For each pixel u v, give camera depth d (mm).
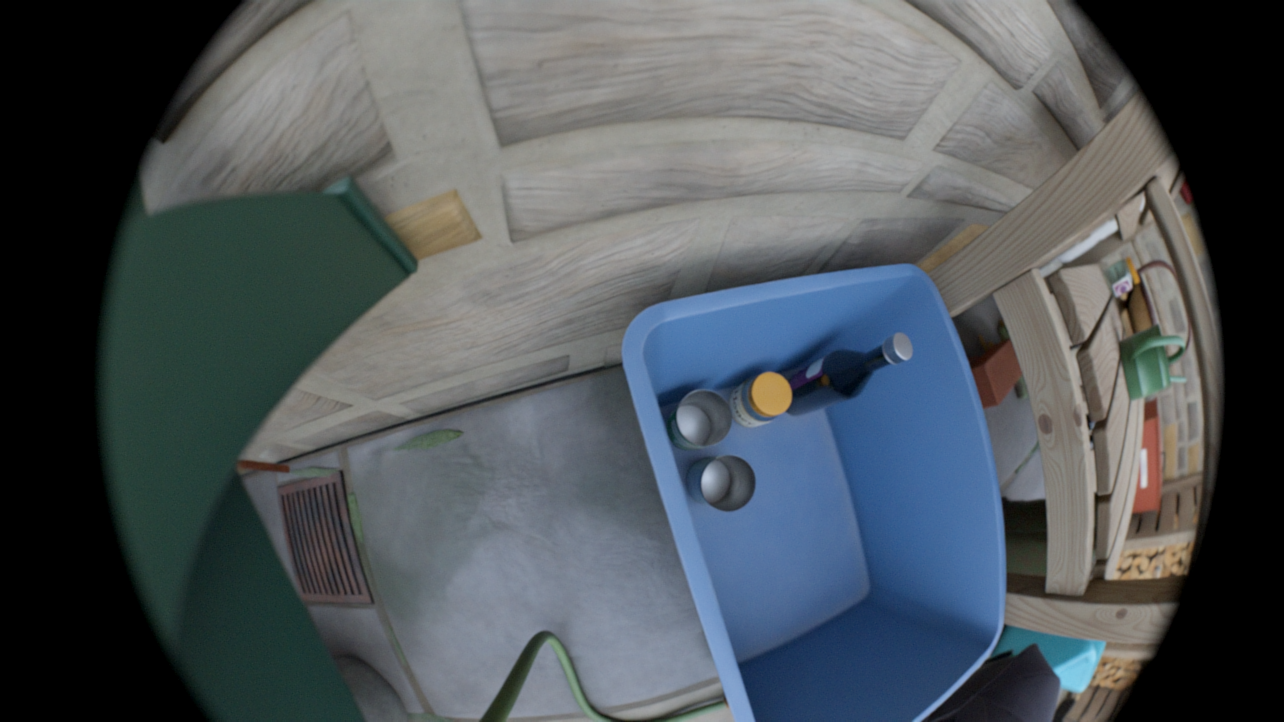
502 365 434
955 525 314
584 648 439
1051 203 133
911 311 347
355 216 104
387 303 221
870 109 152
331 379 277
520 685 201
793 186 233
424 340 292
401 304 232
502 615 437
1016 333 228
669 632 460
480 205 177
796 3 82
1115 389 158
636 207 220
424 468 481
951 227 354
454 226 177
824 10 84
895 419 411
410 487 469
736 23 94
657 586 479
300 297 70
